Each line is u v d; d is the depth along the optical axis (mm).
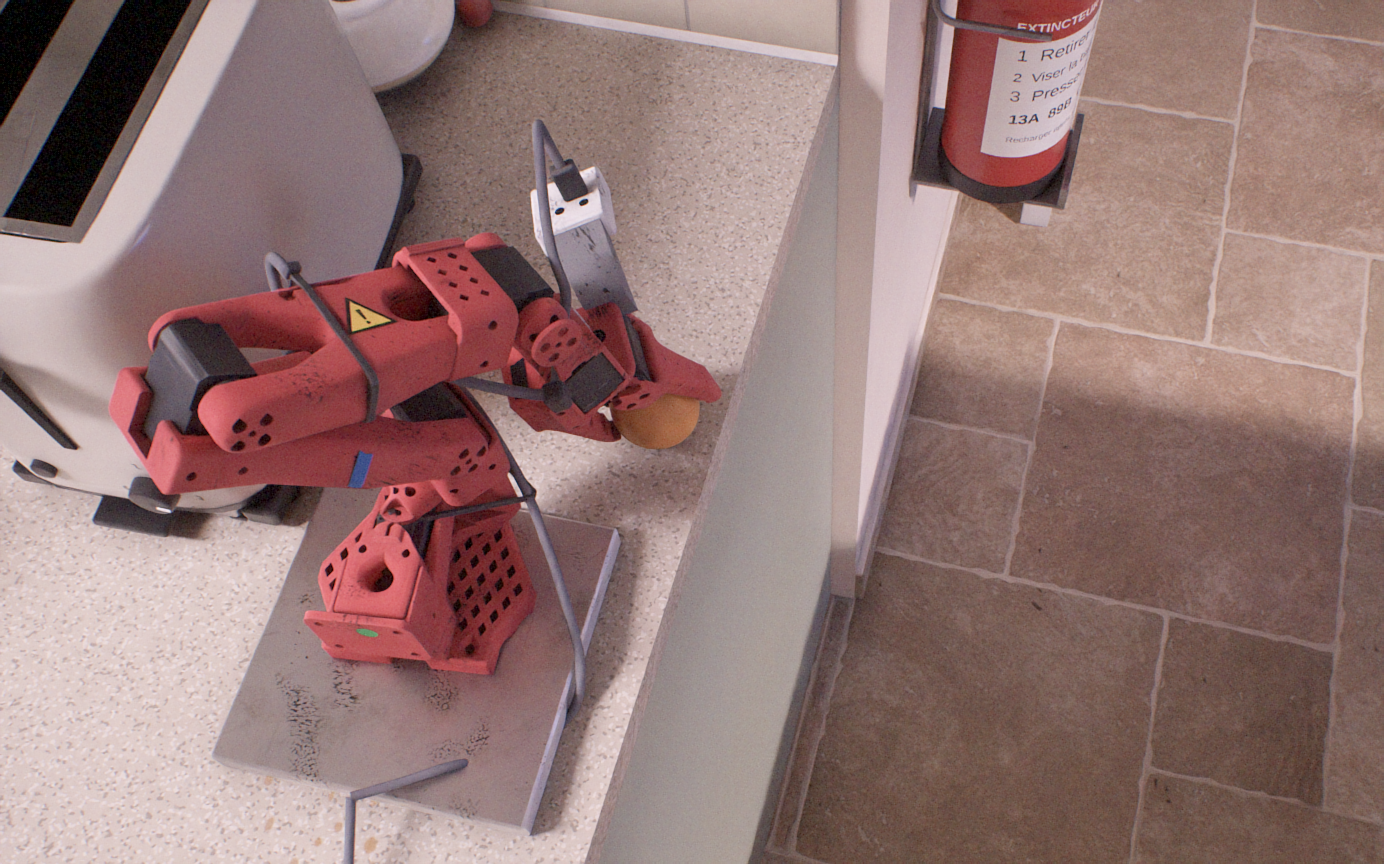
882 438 1548
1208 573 1656
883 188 984
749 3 814
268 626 668
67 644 687
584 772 645
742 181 799
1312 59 2011
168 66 586
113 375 576
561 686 647
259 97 608
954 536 1694
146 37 622
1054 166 1131
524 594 652
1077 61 1017
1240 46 2029
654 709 712
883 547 1693
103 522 698
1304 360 1783
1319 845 1505
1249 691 1587
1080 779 1551
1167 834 1518
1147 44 2039
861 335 1127
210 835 640
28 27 625
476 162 815
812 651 1589
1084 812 1534
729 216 788
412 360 505
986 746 1573
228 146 591
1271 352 1791
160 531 694
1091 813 1533
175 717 667
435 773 623
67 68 588
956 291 1857
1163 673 1602
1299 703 1578
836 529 1490
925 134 1184
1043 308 1838
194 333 472
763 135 814
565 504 710
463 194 805
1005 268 1870
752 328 753
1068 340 1814
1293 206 1894
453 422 561
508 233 790
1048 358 1804
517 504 651
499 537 673
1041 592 1655
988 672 1612
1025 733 1577
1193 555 1667
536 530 646
